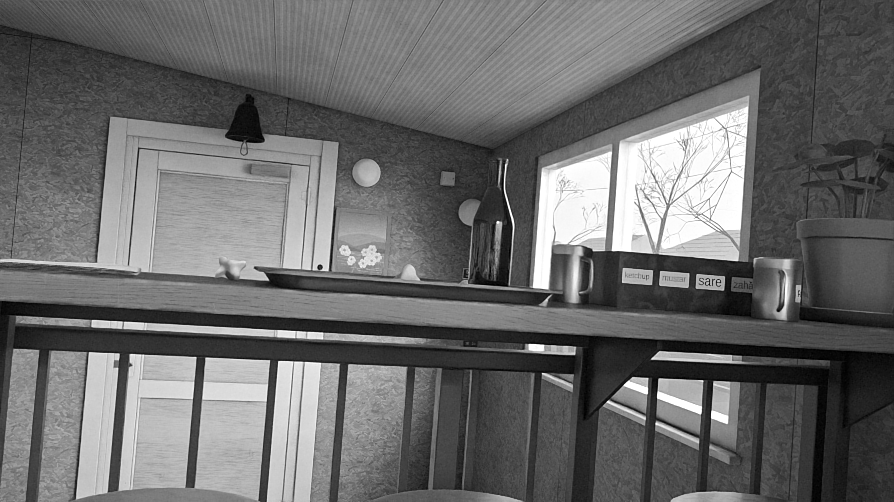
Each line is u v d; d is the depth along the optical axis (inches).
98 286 32.08
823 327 40.46
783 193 64.10
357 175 145.51
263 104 147.53
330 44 107.88
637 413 85.57
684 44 81.71
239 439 146.49
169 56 134.68
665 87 86.18
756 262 43.56
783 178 64.27
